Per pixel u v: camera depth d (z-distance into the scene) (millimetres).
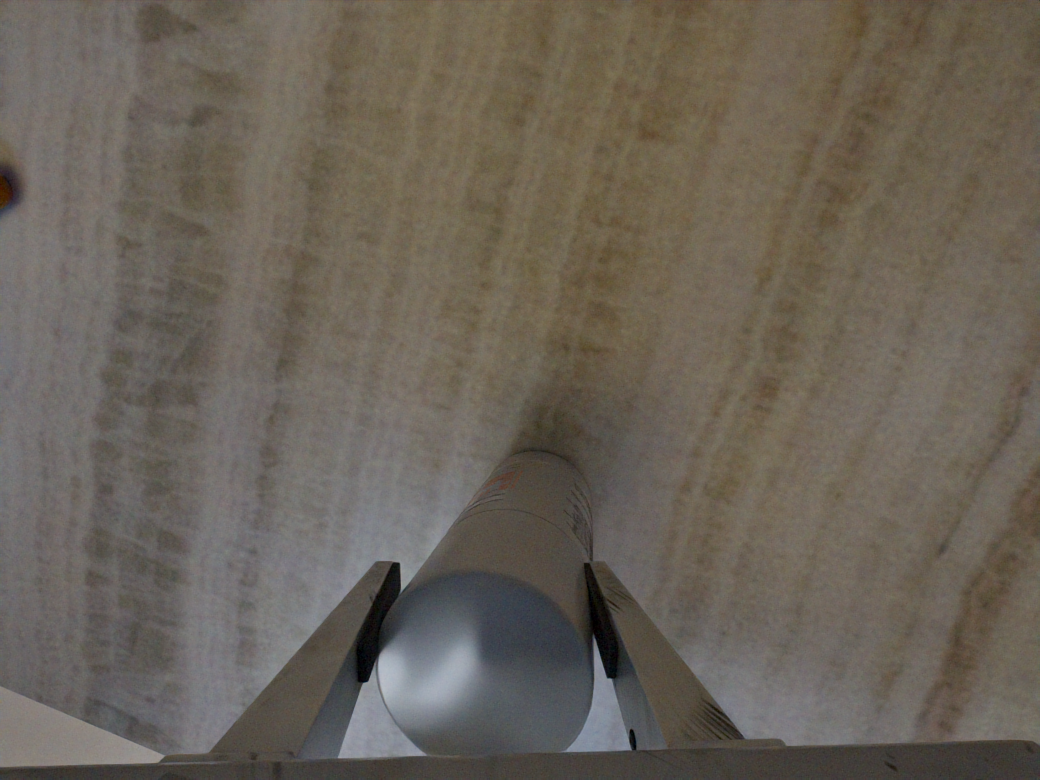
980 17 159
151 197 211
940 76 163
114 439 230
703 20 171
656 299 185
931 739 191
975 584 181
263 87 198
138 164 210
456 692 99
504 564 99
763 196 175
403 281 199
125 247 216
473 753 100
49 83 212
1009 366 170
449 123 188
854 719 195
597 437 196
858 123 168
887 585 186
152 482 230
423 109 189
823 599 190
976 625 183
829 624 191
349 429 211
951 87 163
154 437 227
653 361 188
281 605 228
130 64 205
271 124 199
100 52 206
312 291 206
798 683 196
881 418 179
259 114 199
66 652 251
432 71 187
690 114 175
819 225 174
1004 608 181
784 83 170
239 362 215
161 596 238
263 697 74
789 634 194
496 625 96
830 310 177
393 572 117
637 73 176
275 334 211
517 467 174
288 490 220
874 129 167
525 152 186
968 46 160
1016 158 162
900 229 170
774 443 186
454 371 201
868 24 164
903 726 192
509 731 98
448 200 192
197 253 211
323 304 206
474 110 186
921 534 182
